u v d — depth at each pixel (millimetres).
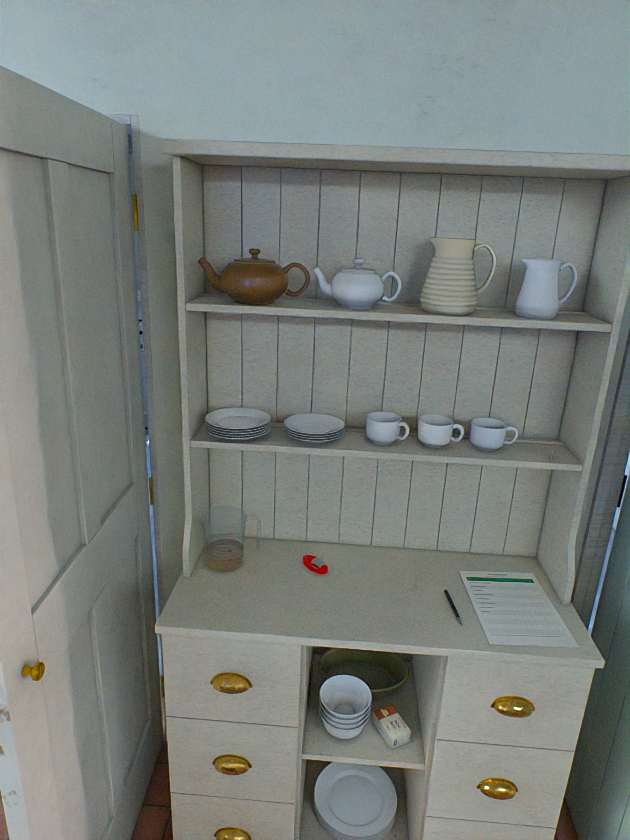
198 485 1569
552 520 1587
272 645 1356
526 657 1305
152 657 1865
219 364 1572
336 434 1470
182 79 1385
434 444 1454
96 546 1351
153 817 1801
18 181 969
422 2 1303
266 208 1435
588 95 1340
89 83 1401
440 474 1633
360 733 1567
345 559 1646
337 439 1505
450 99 1361
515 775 1434
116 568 1529
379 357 1537
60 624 1180
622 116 1349
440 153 1177
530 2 1290
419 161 1184
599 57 1315
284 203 1429
